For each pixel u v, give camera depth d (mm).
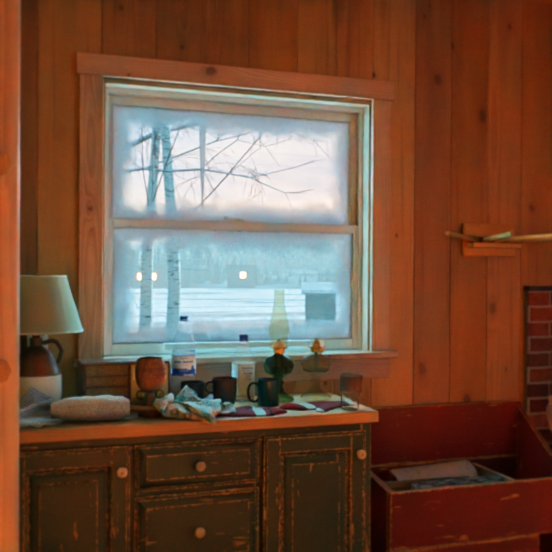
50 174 2811
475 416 3361
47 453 2329
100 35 2865
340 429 2653
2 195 1095
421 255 3301
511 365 3449
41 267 2803
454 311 3354
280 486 2566
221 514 2498
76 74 2838
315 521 2605
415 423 3267
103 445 2397
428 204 3310
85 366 2570
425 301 3308
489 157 3406
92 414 2419
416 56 3287
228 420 2504
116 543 2391
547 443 3480
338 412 2643
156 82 2932
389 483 2954
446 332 3342
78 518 2355
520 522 2920
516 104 3449
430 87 3309
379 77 3231
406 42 3271
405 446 3253
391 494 2745
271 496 2553
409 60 3276
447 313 3343
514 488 2911
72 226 2837
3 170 1088
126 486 2400
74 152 2837
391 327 3257
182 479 2459
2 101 1094
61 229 2824
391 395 3259
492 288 3415
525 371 3454
